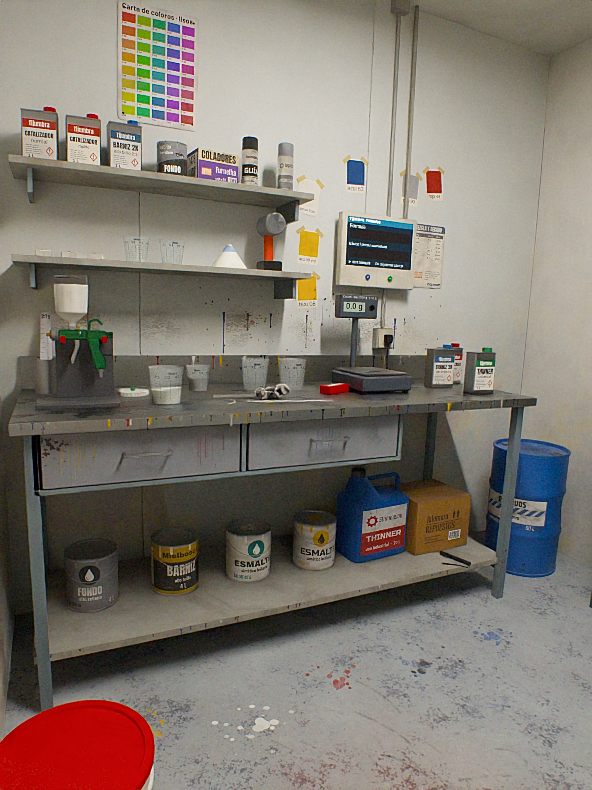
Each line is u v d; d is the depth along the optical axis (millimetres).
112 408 1580
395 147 2381
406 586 2359
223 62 2009
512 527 2473
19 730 1006
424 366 2621
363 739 1479
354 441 1820
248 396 1850
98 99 1851
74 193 1870
